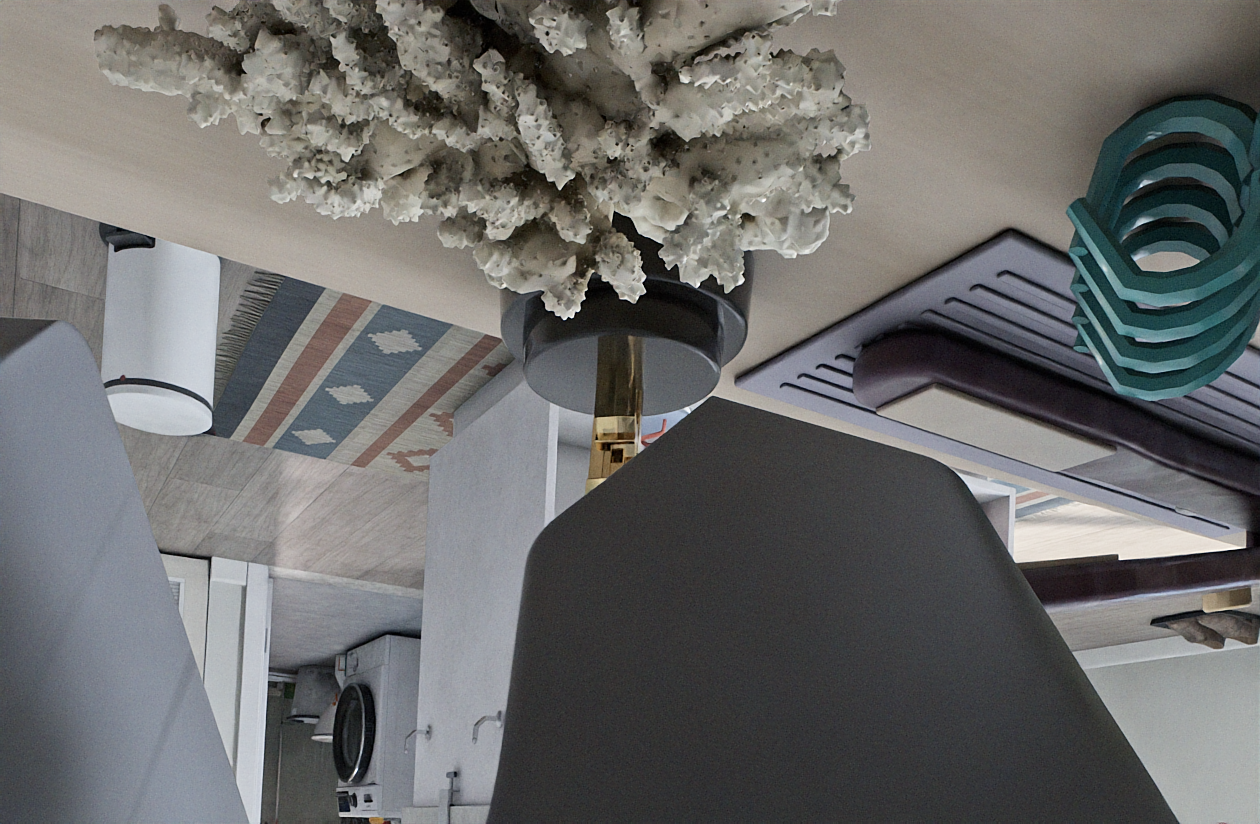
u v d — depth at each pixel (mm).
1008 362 357
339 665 5589
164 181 287
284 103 205
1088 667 4677
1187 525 533
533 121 176
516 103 186
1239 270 226
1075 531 3020
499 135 188
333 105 189
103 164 281
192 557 3711
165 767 89
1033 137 257
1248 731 4084
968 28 224
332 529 3292
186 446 2628
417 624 4719
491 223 202
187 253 1673
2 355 62
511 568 1945
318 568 3788
